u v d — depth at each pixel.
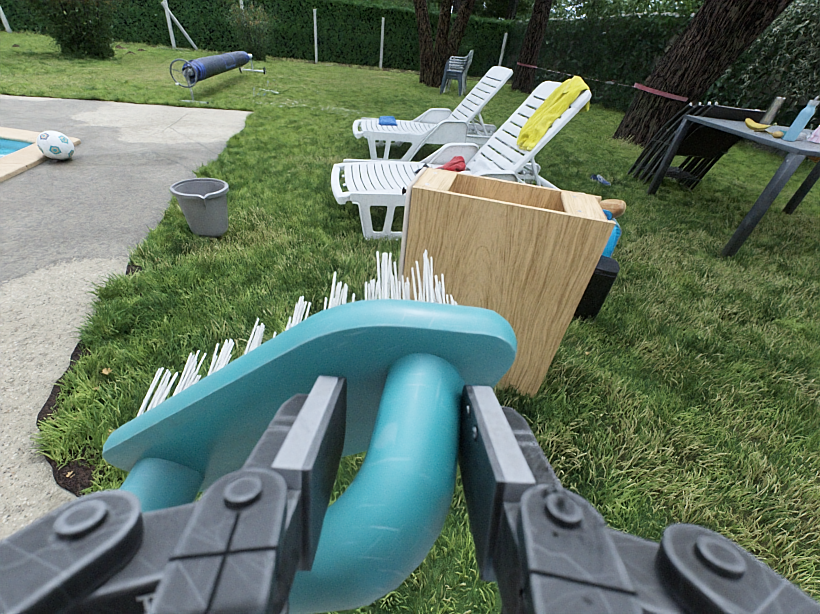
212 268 1.884
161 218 2.273
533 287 1.116
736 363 1.593
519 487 0.061
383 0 14.487
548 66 12.960
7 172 2.545
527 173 2.986
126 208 2.340
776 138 2.445
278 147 3.738
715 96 7.348
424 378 0.089
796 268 2.443
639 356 1.619
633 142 5.784
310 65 12.544
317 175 3.172
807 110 2.284
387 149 3.632
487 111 7.427
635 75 9.390
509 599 0.056
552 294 1.113
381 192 2.168
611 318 1.762
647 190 3.768
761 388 1.535
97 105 4.645
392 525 0.072
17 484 0.961
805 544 1.030
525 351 1.261
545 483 0.066
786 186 4.518
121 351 1.340
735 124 2.931
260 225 2.230
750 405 1.394
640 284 2.170
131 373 1.277
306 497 0.062
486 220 1.037
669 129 3.591
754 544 1.017
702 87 5.260
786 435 1.343
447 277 1.176
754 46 6.709
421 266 1.178
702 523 1.051
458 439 0.092
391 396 0.088
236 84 7.102
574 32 11.603
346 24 14.375
